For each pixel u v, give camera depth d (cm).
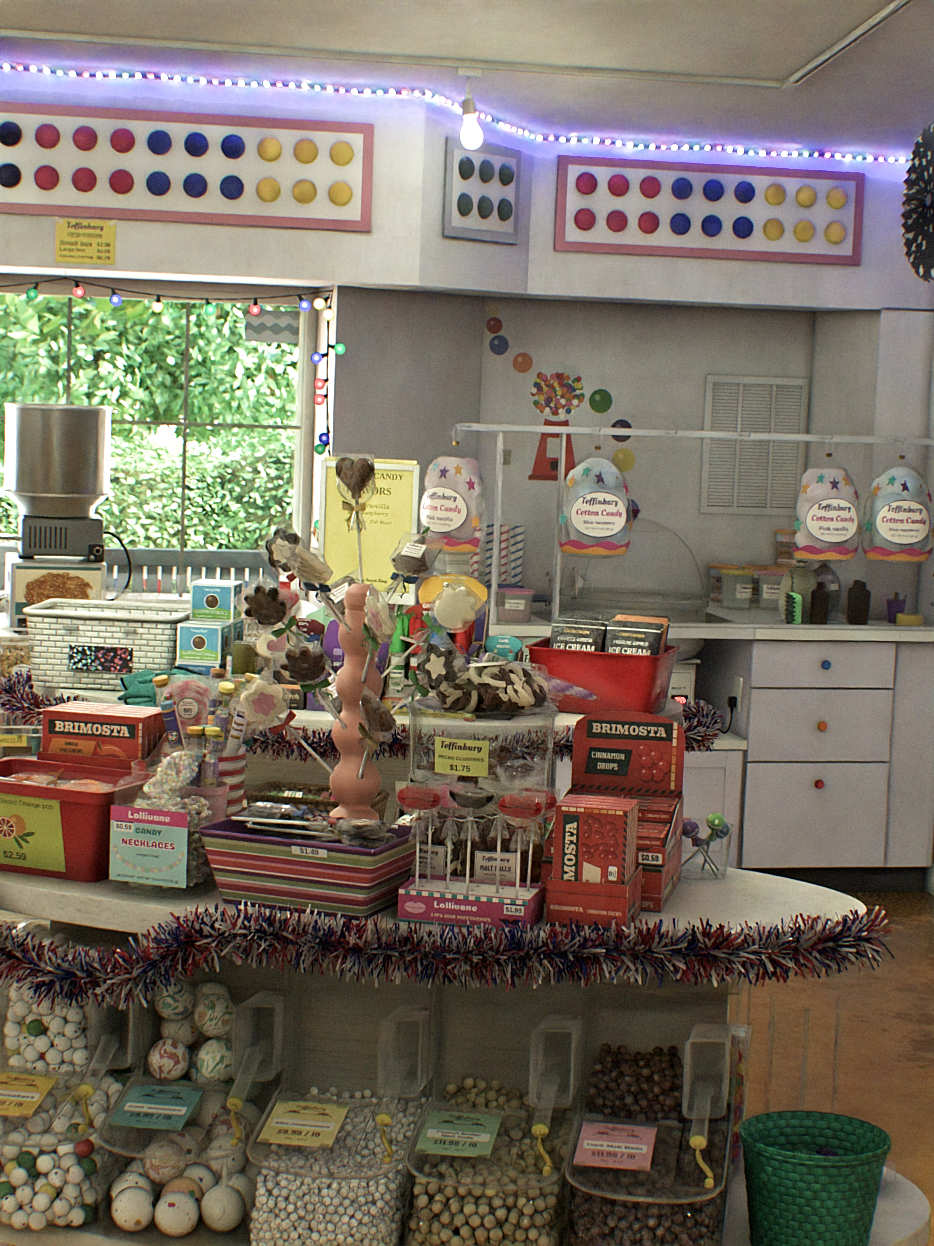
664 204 834.4
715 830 351.4
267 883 321.5
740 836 836.1
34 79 741.1
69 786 335.4
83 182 743.7
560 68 740.5
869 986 723.9
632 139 830.7
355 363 827.1
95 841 332.3
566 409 903.3
